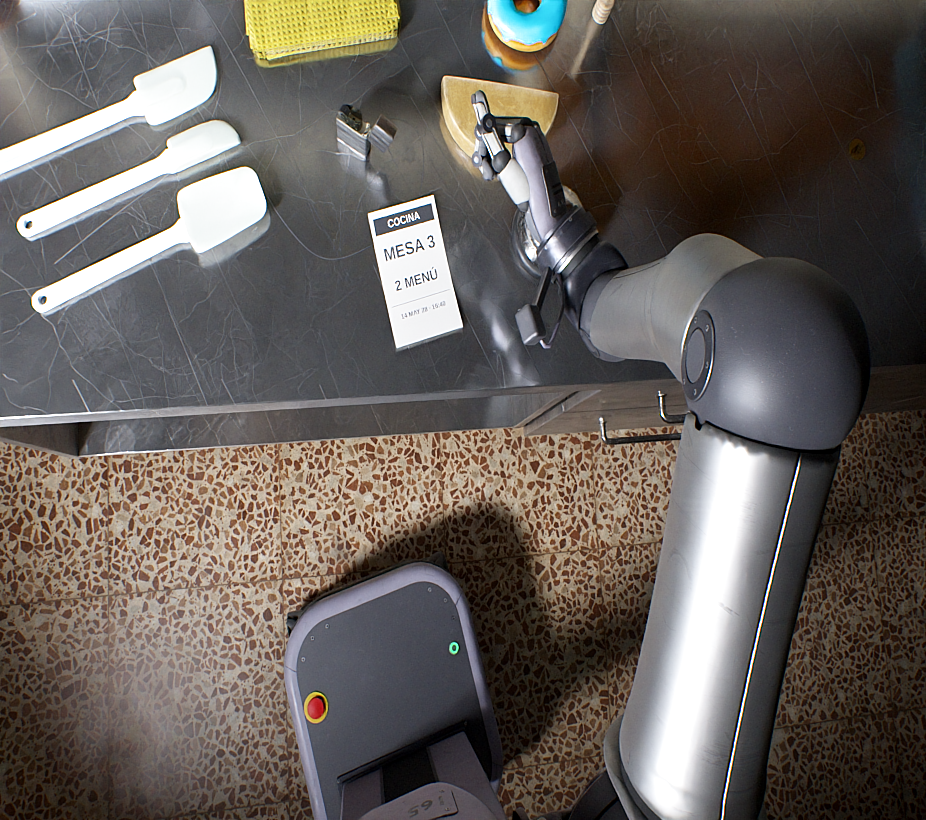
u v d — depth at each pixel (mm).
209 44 731
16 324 672
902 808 1695
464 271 743
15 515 1480
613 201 778
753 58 825
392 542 1589
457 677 1334
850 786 1682
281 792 1495
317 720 1287
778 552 325
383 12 746
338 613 1316
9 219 682
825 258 809
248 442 1431
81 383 674
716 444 329
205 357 694
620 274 556
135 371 683
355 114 701
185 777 1471
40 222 679
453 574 1600
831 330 301
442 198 749
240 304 705
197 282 701
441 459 1626
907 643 1745
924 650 1750
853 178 827
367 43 756
